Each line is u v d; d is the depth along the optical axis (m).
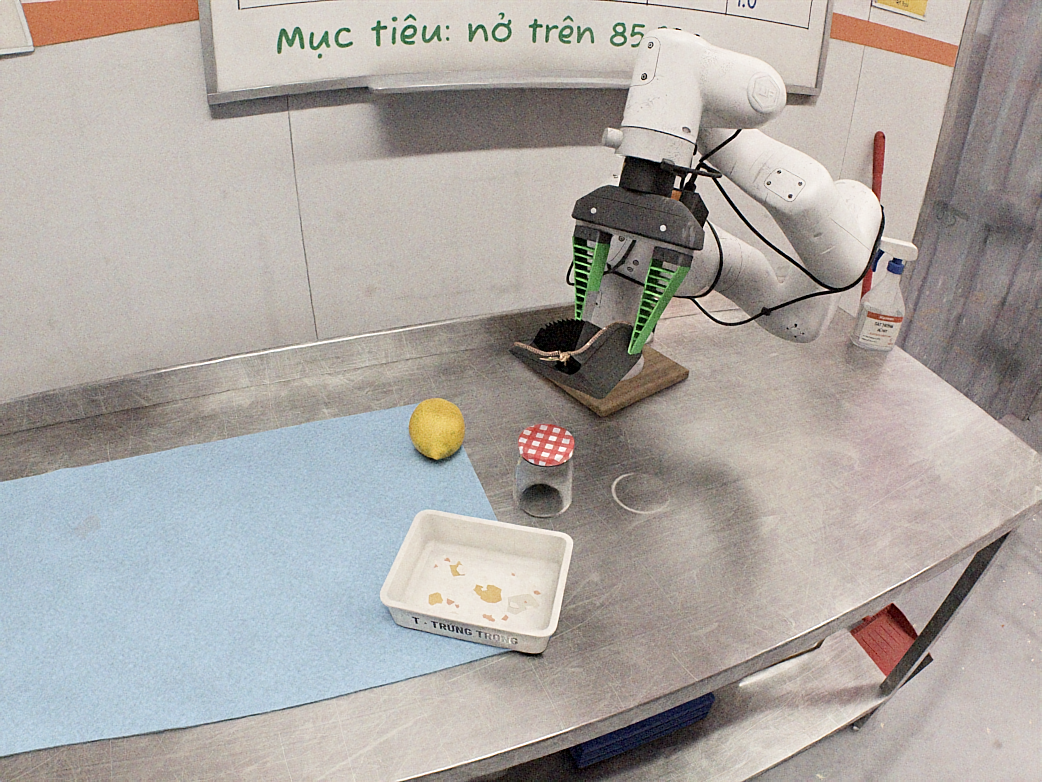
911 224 1.456
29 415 0.847
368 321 1.088
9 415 0.831
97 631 0.577
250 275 0.963
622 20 0.921
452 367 1.046
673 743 1.183
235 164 0.858
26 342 0.860
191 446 0.845
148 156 0.798
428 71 0.872
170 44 0.724
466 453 0.865
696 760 1.149
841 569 0.700
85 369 0.929
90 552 0.667
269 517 0.743
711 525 0.763
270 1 0.733
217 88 0.773
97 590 0.622
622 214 0.592
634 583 0.687
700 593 0.675
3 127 0.683
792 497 0.806
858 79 1.152
